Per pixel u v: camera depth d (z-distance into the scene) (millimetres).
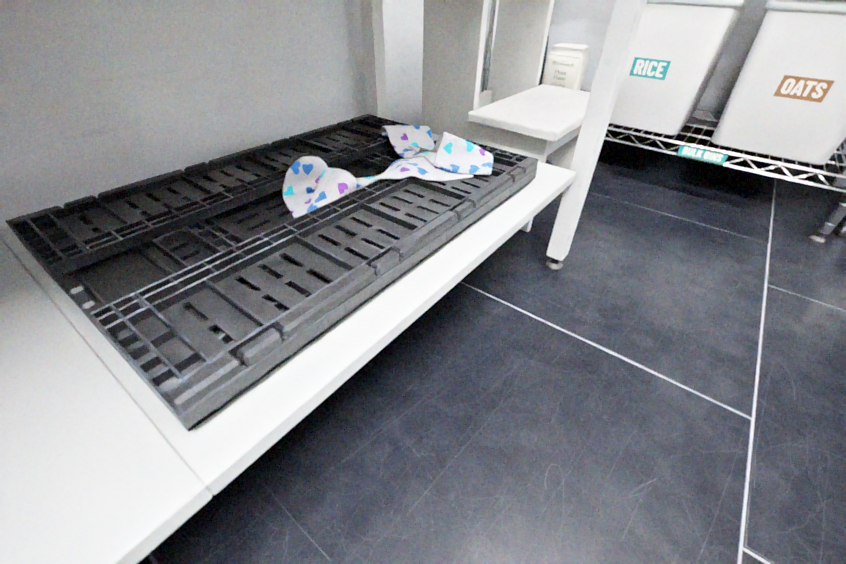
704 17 886
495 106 889
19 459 260
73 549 220
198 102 663
